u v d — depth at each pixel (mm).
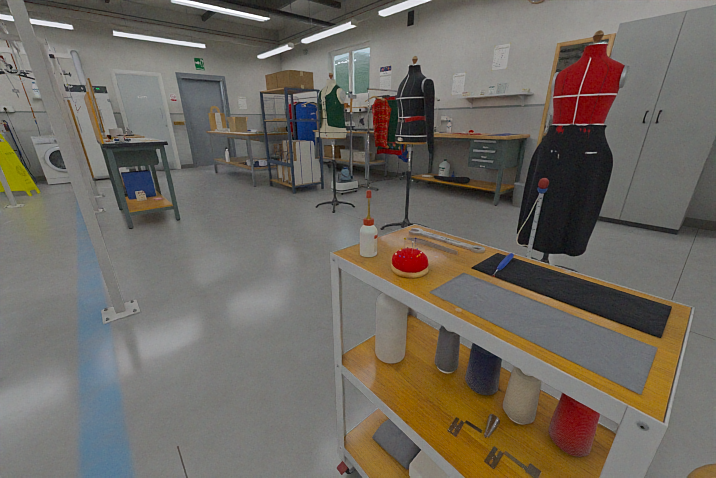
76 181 1592
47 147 5543
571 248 2030
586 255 2616
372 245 712
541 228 2115
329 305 1937
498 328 475
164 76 6876
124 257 2652
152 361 1502
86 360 1515
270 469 1034
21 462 1072
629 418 348
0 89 5452
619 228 3245
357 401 1277
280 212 3913
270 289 2127
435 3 4775
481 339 473
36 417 1231
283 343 1611
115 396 1316
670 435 1142
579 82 1782
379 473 891
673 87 2821
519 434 658
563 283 599
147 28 6436
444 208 4028
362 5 5863
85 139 5827
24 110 5688
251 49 7892
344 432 991
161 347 1594
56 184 5745
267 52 7226
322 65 7161
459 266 675
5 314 1887
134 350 1576
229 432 1157
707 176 3096
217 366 1466
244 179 6136
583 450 598
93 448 1111
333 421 1194
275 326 1745
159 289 2142
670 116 2875
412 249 652
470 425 675
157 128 7041
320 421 1194
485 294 565
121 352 1564
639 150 3083
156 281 2250
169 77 6939
